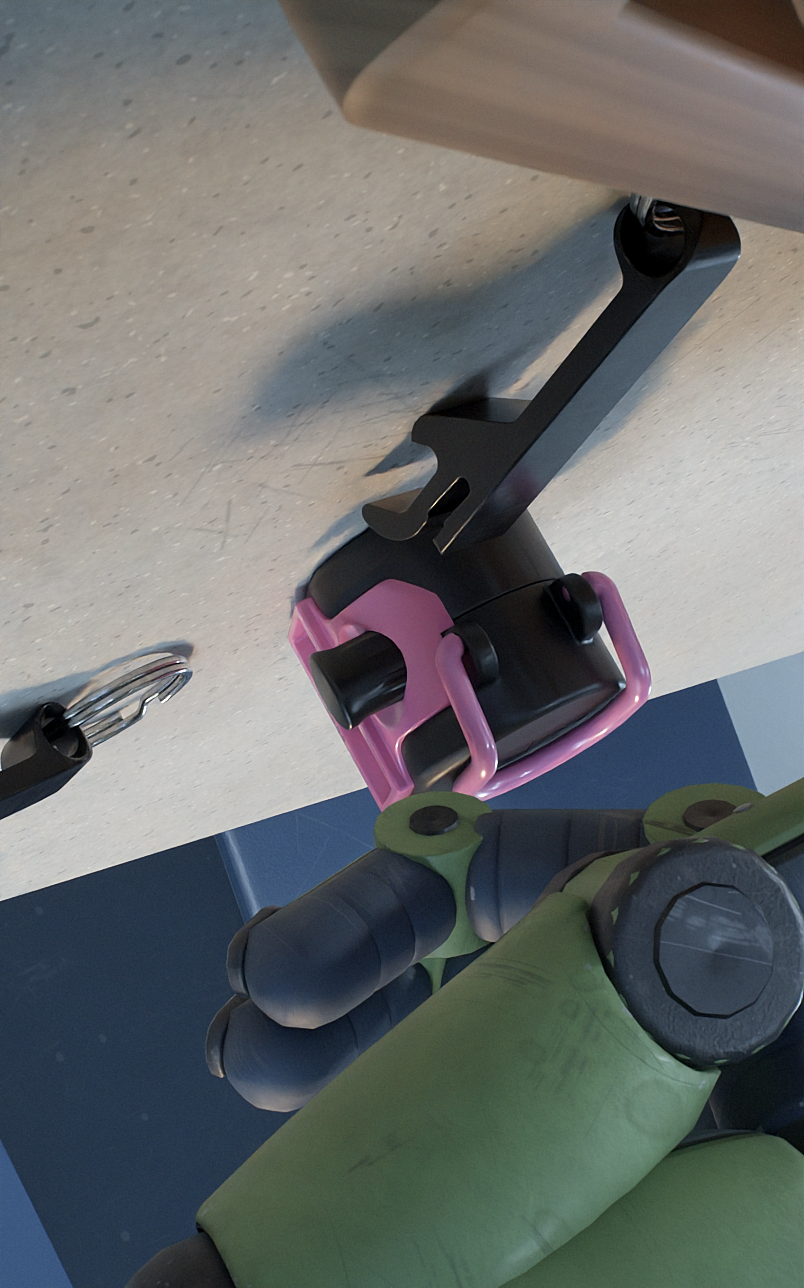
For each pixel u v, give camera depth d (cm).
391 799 31.2
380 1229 18.8
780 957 21.0
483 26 9.5
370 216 20.5
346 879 25.5
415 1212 18.8
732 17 11.6
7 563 24.2
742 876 20.9
